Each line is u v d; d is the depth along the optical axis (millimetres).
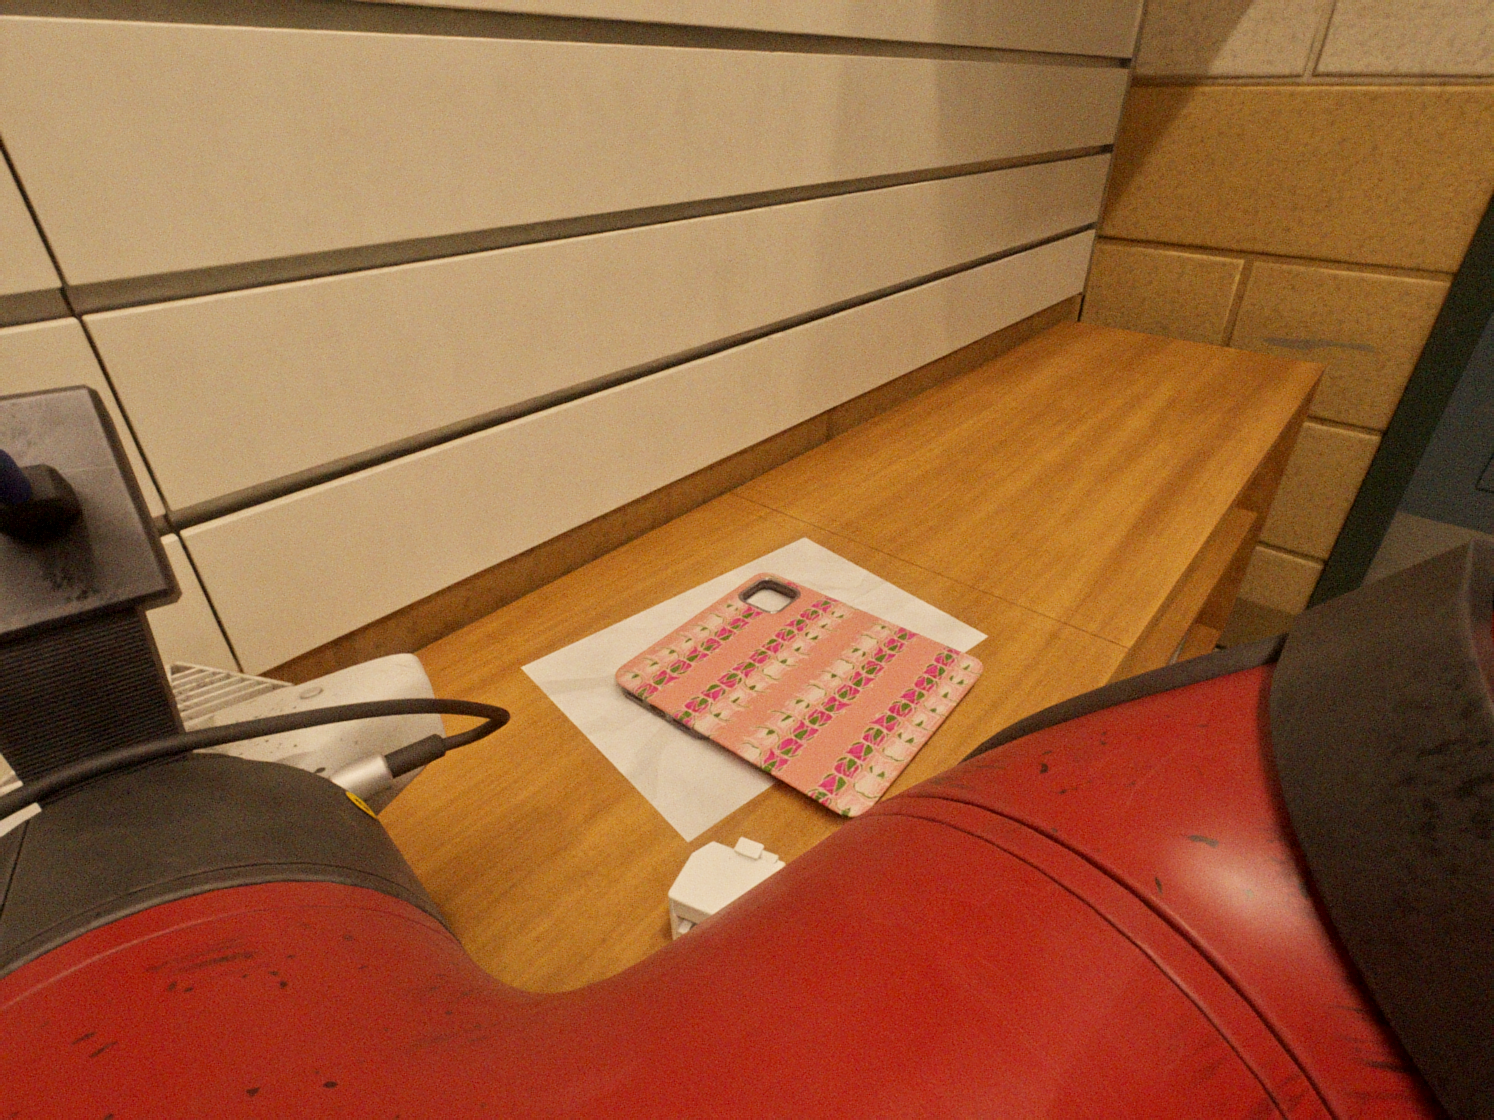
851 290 716
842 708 441
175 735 144
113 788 136
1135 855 91
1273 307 1104
